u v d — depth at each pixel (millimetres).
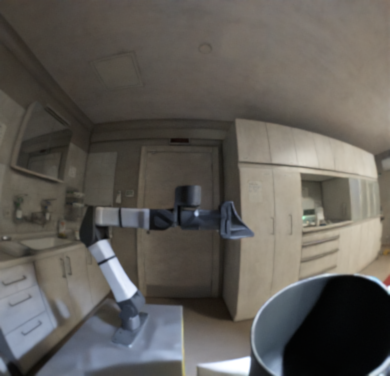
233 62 1081
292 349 164
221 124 2119
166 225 381
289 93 1359
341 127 1711
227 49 942
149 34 773
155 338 339
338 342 98
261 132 1514
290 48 780
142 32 742
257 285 1281
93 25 527
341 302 152
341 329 114
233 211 402
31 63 505
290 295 197
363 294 112
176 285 1827
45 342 326
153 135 2077
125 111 1797
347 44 412
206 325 1225
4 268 303
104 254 391
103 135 2038
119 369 172
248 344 869
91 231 382
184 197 404
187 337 1034
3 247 399
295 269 1321
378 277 897
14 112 573
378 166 2150
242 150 1466
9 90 412
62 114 1306
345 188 1608
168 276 1840
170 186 2013
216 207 1997
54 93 1043
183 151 2085
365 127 1423
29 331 249
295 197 1432
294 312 192
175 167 2054
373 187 1583
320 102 1348
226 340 969
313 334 160
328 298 179
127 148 2059
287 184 1447
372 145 1844
